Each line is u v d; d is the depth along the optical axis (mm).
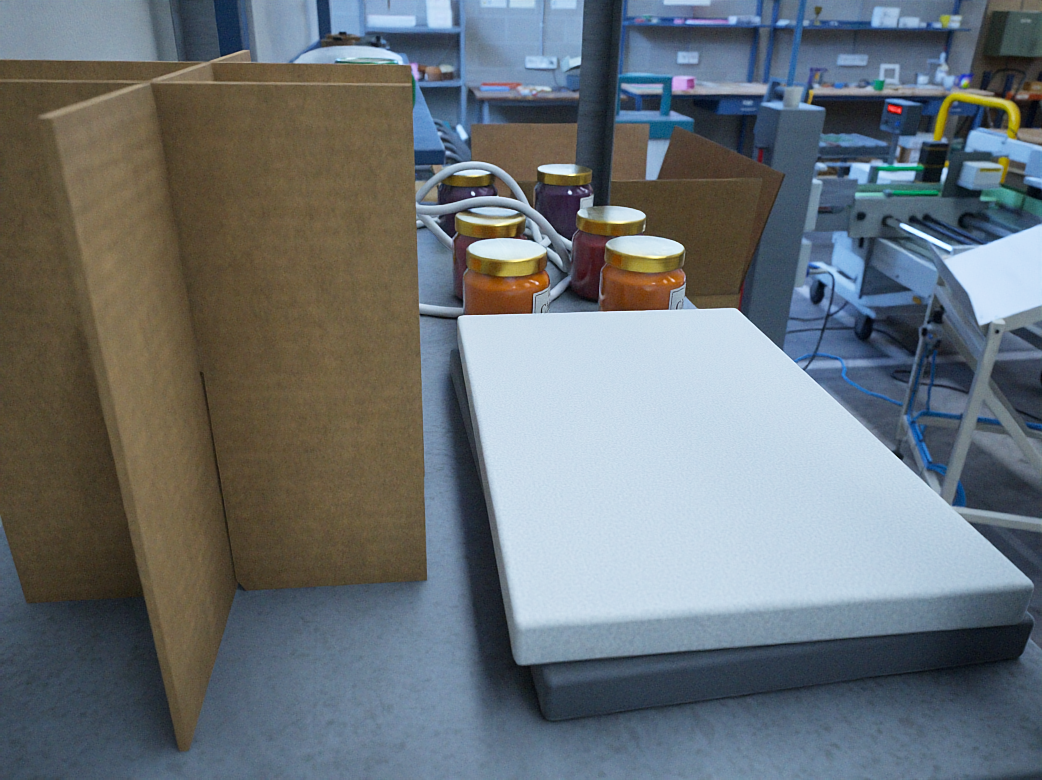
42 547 319
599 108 913
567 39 6895
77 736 271
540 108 7106
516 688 294
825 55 7276
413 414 313
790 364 464
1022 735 280
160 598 244
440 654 308
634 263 558
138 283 233
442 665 303
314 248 281
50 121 181
